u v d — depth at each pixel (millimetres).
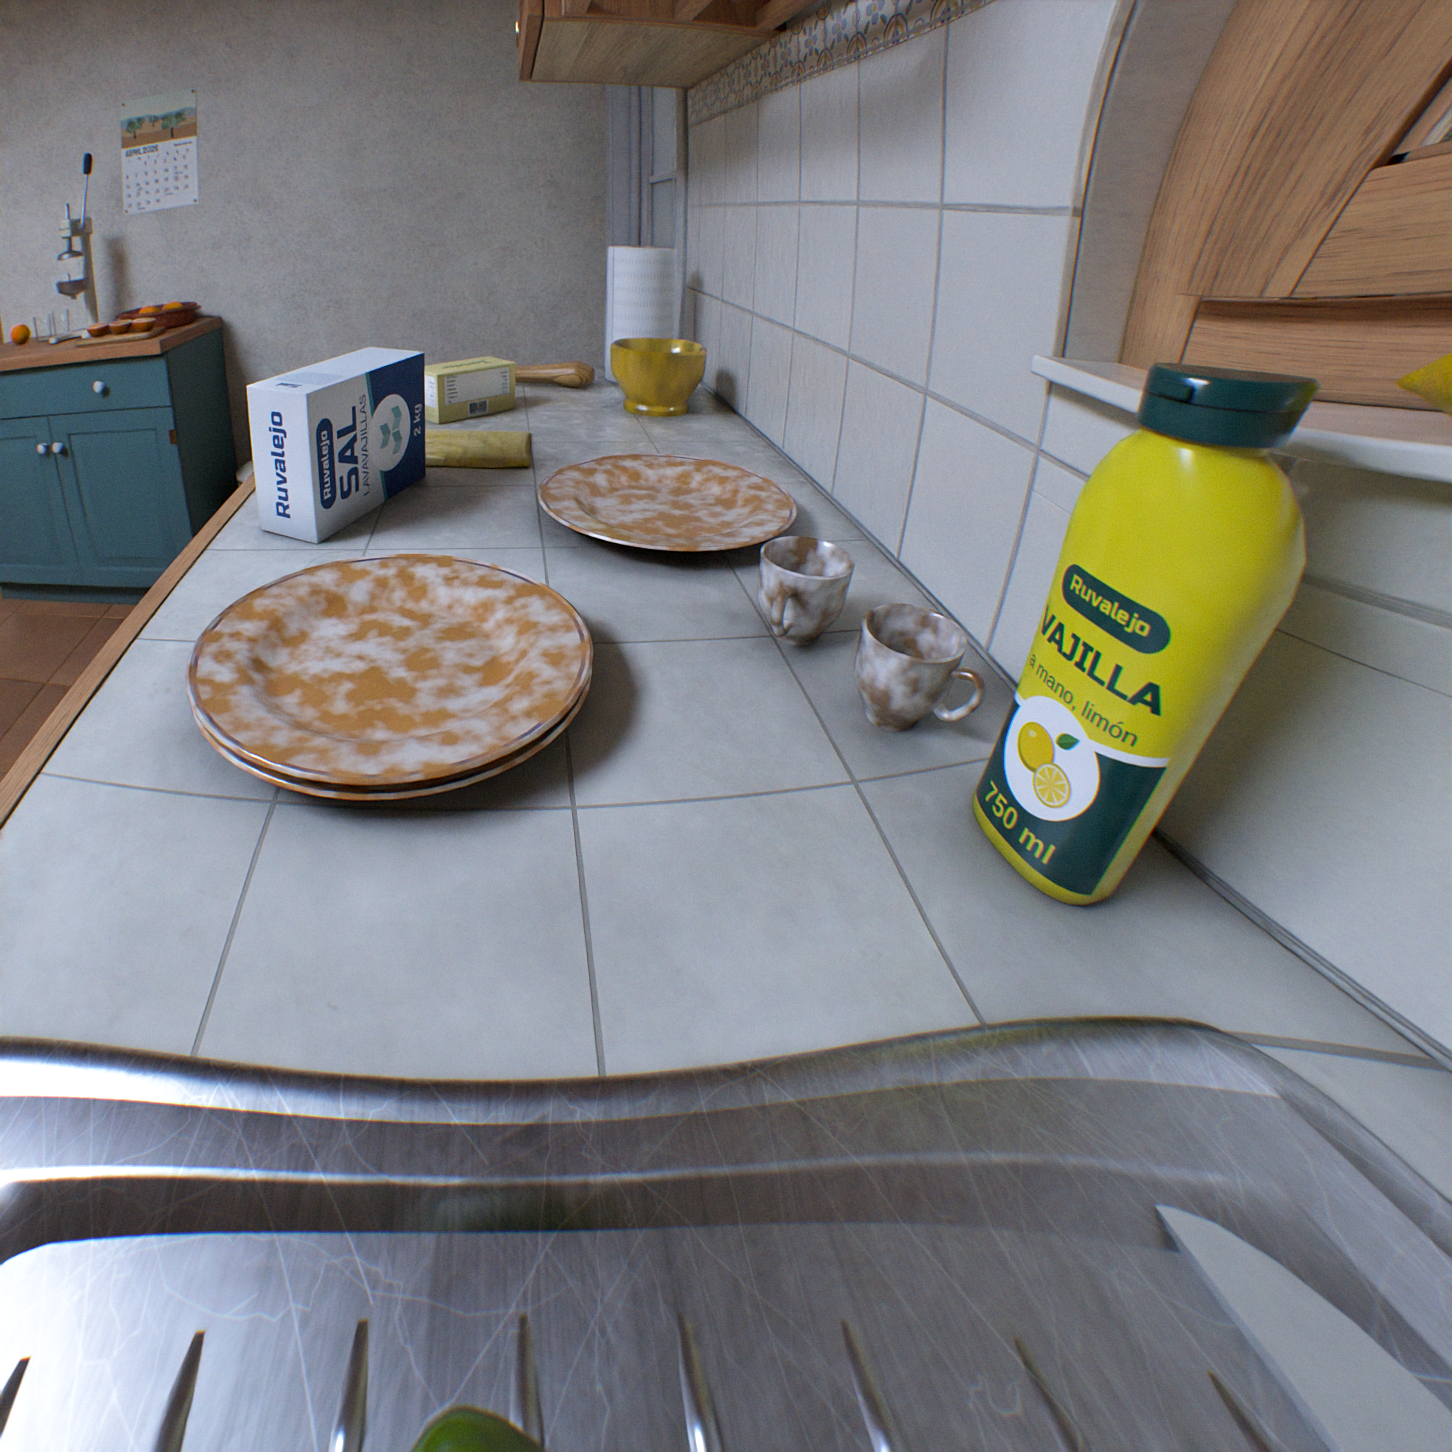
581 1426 137
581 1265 157
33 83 1999
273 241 2273
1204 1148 176
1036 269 365
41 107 2034
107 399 1971
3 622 2146
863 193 588
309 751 336
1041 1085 186
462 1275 155
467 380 982
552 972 250
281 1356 145
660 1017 227
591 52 900
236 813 330
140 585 2206
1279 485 179
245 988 235
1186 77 298
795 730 386
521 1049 217
